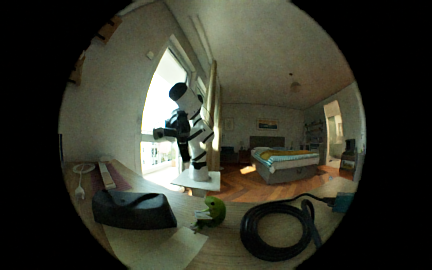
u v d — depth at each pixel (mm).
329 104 1167
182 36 755
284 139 3111
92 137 165
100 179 94
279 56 952
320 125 1774
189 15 403
